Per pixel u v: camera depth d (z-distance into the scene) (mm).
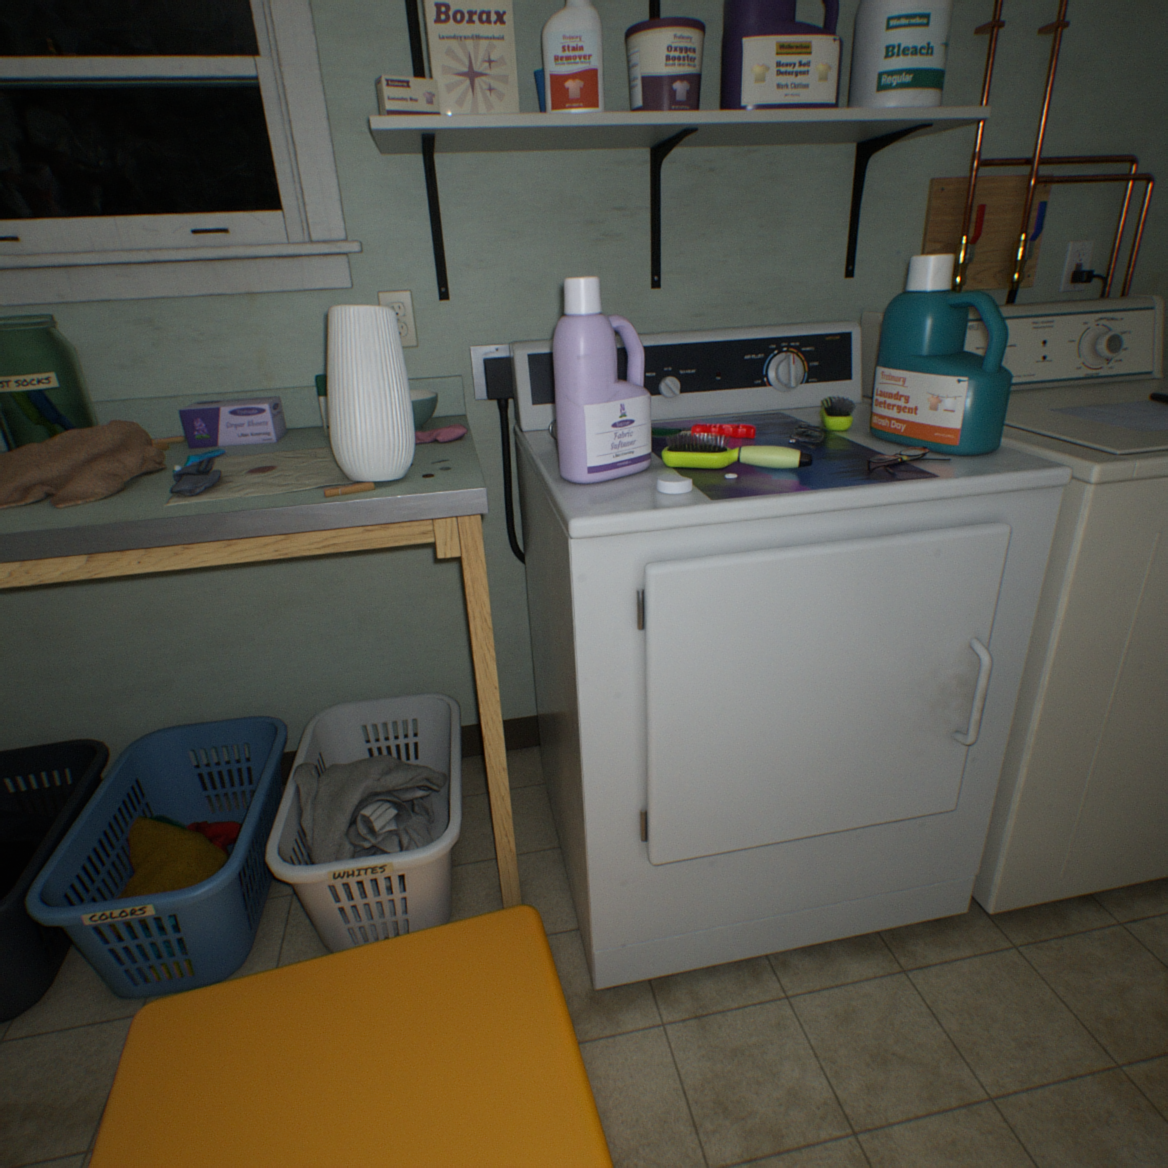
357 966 1287
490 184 1479
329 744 1736
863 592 1040
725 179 1560
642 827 1156
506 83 1272
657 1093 1166
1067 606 1149
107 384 1485
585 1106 1058
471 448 1327
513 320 1587
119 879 1488
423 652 1848
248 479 1192
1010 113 1620
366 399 1056
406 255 1499
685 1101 1153
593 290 990
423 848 1308
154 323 1459
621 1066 1208
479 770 1934
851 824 1214
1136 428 1224
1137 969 1326
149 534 1019
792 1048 1222
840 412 1317
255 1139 1035
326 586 1734
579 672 1036
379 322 1049
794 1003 1295
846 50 1510
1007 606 1139
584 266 1572
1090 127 1665
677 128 1293
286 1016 1205
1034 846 1356
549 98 1267
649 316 1638
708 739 1088
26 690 1692
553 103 1266
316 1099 1082
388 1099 1077
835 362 1528
